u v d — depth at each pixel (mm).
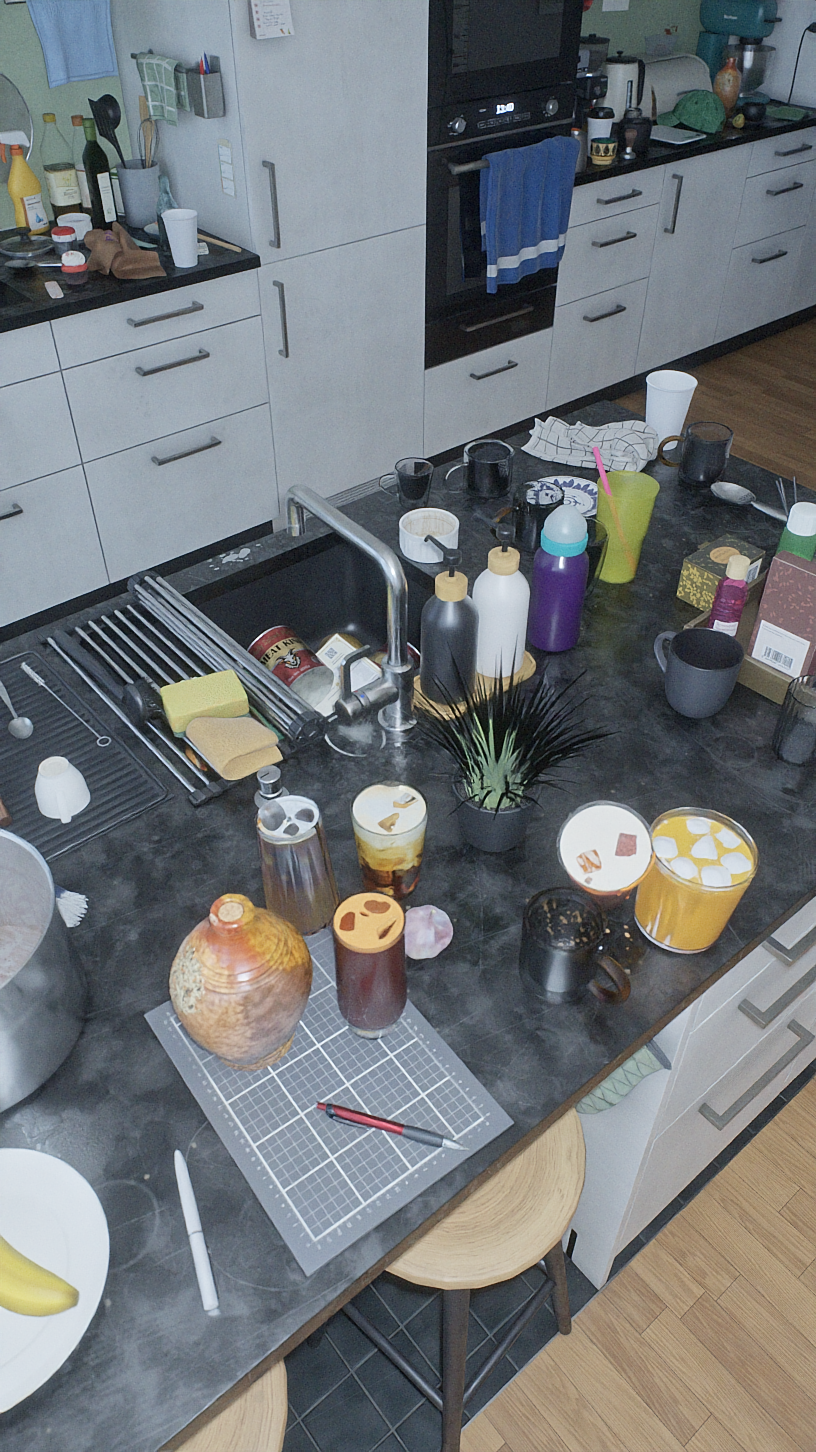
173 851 1171
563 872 1147
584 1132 1453
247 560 1625
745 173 3878
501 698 1155
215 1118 929
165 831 1194
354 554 1734
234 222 2763
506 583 1302
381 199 2911
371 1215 865
